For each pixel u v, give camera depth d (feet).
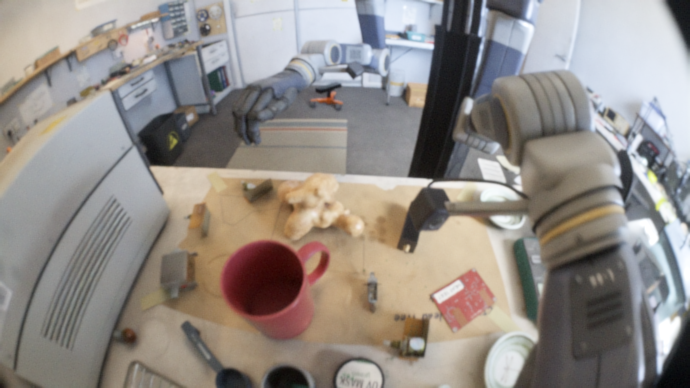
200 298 0.865
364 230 1.137
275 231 1.144
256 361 0.692
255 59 9.230
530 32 0.691
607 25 2.222
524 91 0.336
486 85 1.044
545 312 0.213
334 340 0.756
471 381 0.569
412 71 8.856
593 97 3.491
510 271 0.894
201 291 0.890
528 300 0.728
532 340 0.565
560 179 0.249
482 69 0.996
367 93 8.994
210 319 0.798
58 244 0.442
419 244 1.061
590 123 0.258
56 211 0.448
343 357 0.712
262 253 0.772
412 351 0.645
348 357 0.711
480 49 1.420
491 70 0.965
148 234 0.991
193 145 6.589
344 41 8.540
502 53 0.860
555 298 0.205
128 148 0.838
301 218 1.021
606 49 2.725
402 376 0.638
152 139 5.026
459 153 2.193
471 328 0.731
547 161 0.275
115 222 0.767
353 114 7.581
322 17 7.913
